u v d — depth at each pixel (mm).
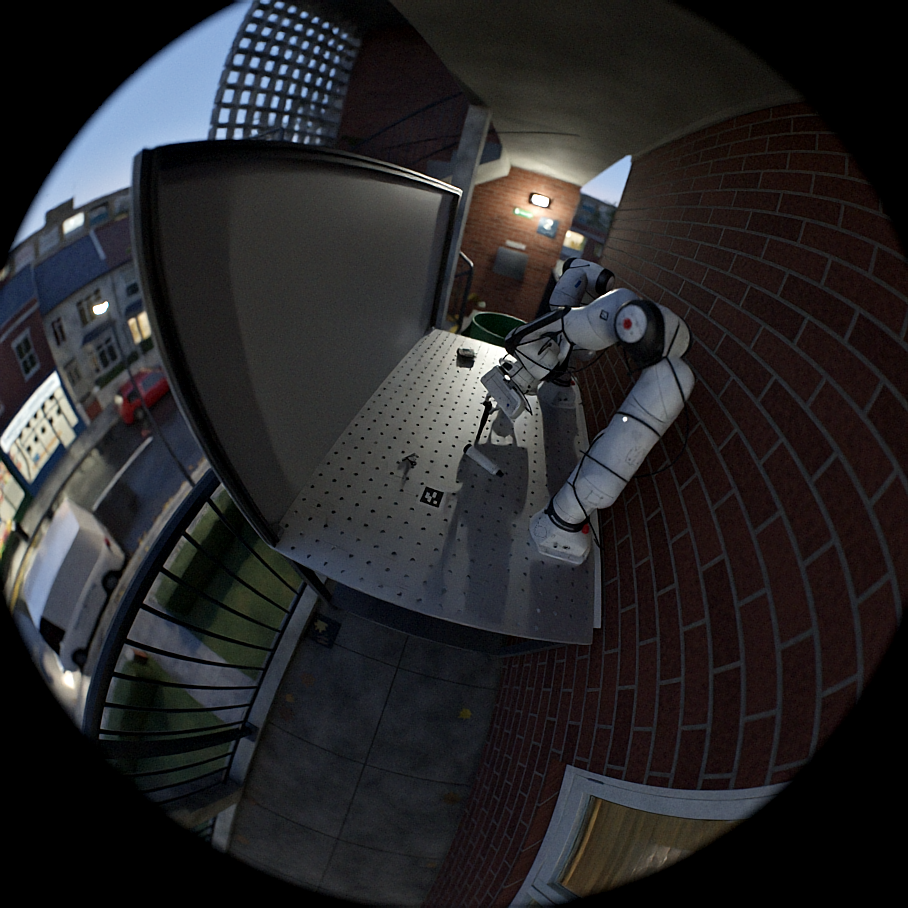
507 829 280
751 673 172
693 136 469
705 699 223
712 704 202
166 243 178
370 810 454
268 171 267
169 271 205
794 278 247
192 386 297
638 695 382
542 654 905
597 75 423
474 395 1297
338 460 891
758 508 324
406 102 2451
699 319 615
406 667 1125
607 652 577
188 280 243
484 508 877
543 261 3958
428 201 921
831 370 184
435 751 801
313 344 634
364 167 449
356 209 551
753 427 383
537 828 233
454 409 1197
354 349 864
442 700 1023
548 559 782
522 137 1685
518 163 2778
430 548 747
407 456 950
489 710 1006
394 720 898
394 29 1226
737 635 249
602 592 747
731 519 386
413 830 386
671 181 727
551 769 424
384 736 821
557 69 474
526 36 290
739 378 442
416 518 805
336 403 864
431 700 1014
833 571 117
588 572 765
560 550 797
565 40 260
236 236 289
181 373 275
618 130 862
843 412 158
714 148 379
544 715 648
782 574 218
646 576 587
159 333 213
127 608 226
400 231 829
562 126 1110
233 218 264
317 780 525
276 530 645
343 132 2860
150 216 125
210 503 523
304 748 651
